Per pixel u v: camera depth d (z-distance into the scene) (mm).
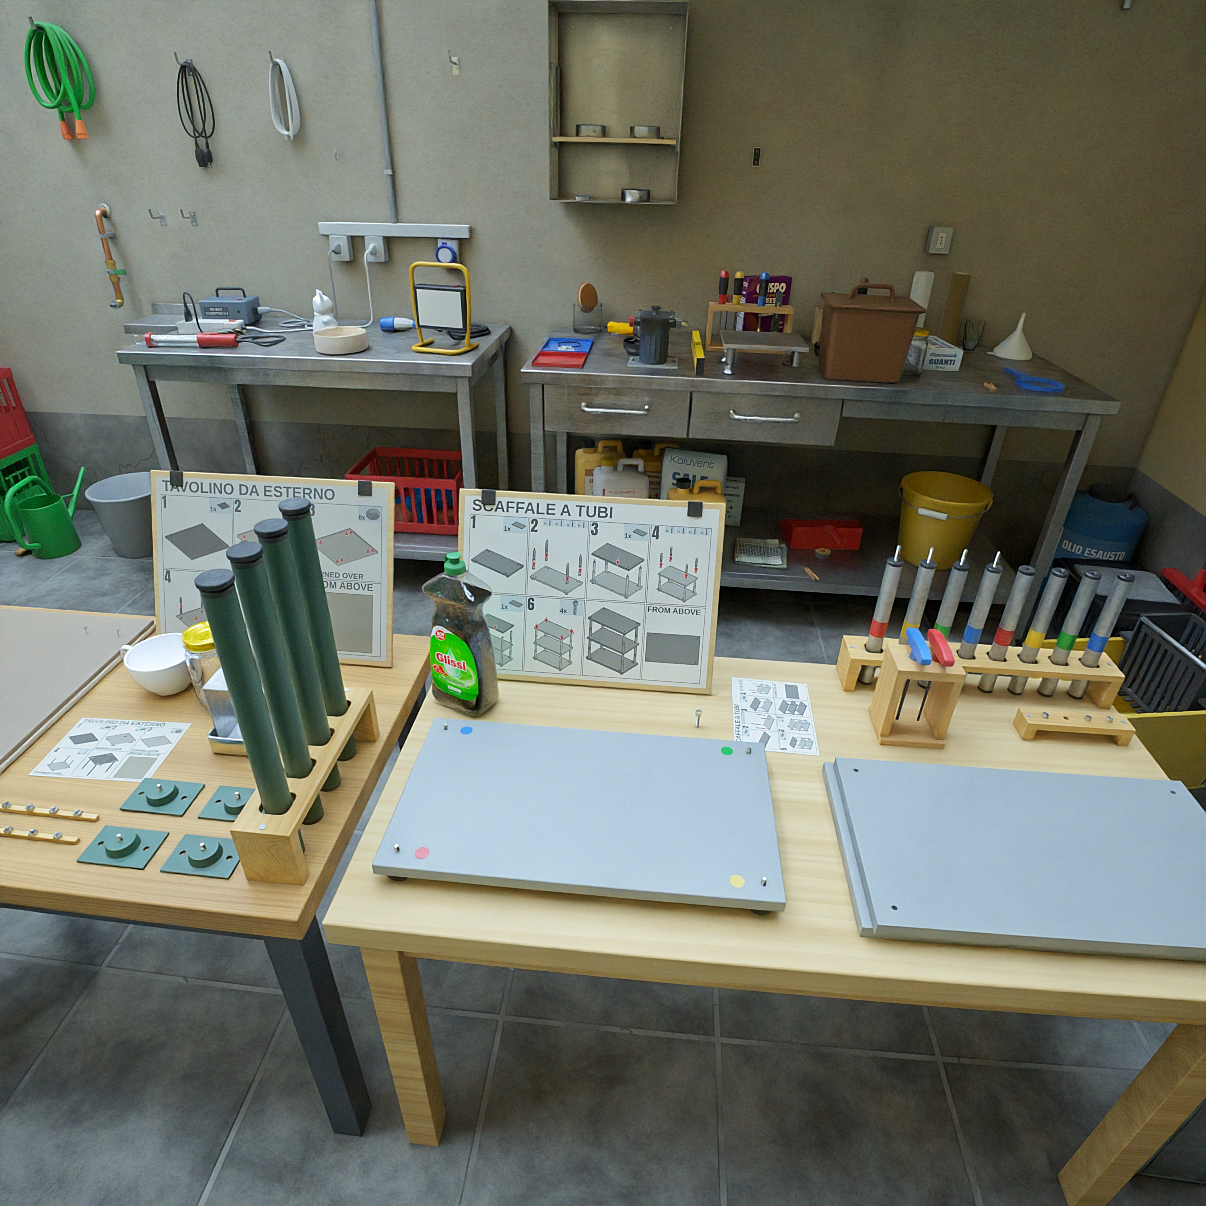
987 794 1025
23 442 3024
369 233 2580
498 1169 1181
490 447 2977
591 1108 1264
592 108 2354
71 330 2880
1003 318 2559
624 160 2421
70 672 1241
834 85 2264
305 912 897
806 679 1306
